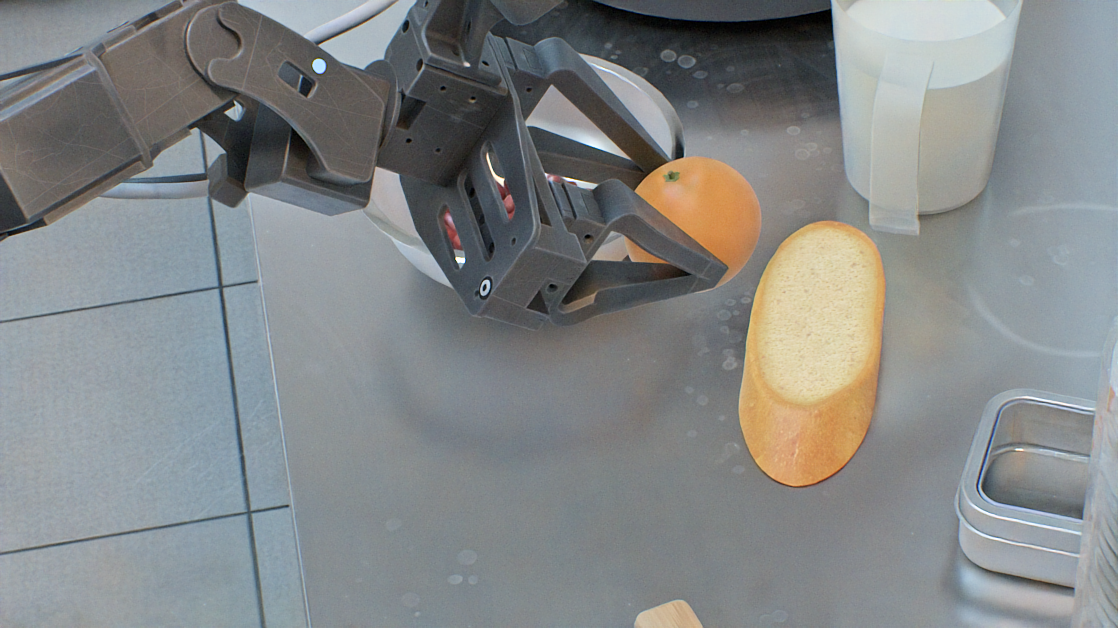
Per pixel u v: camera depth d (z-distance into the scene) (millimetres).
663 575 1156
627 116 991
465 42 896
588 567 1161
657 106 1289
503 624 1140
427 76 893
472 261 900
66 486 2355
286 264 1318
